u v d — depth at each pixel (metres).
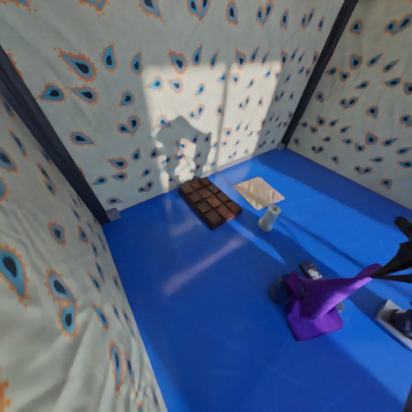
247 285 0.513
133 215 0.680
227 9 0.451
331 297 0.372
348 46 0.726
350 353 0.414
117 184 0.603
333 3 0.641
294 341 0.425
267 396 0.358
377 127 0.754
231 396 0.356
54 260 0.202
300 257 0.586
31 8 0.284
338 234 0.662
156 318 0.445
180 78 0.495
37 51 0.316
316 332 0.438
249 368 0.387
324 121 0.908
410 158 0.712
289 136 1.062
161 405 0.319
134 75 0.426
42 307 0.146
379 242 0.645
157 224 0.655
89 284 0.268
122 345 0.277
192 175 0.814
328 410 0.349
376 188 0.844
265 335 0.430
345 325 0.454
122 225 0.644
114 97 0.432
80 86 0.381
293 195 0.811
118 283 0.461
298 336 0.425
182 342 0.413
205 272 0.535
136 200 0.707
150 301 0.471
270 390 0.365
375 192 0.854
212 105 0.621
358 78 0.741
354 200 0.806
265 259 0.575
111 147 0.508
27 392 0.101
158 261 0.552
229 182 0.857
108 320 0.272
